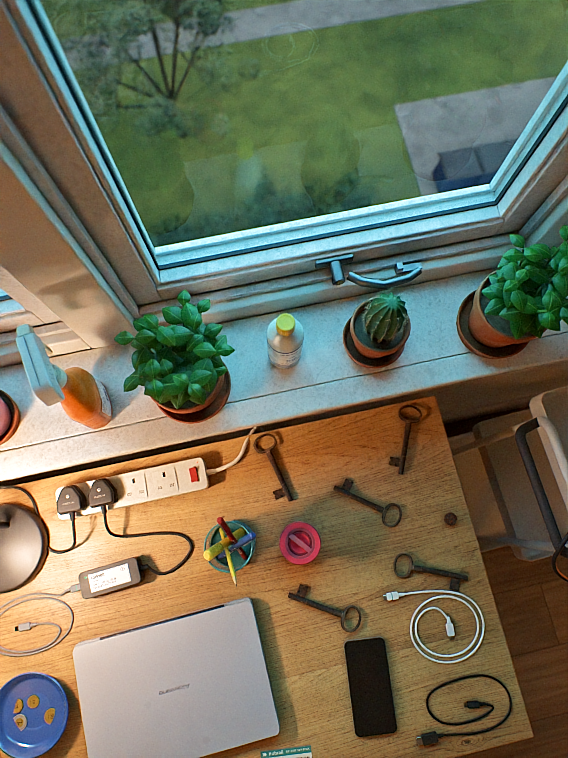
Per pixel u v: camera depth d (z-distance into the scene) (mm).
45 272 628
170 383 671
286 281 859
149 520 1000
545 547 1095
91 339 850
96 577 948
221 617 941
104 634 952
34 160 481
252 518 1002
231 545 987
